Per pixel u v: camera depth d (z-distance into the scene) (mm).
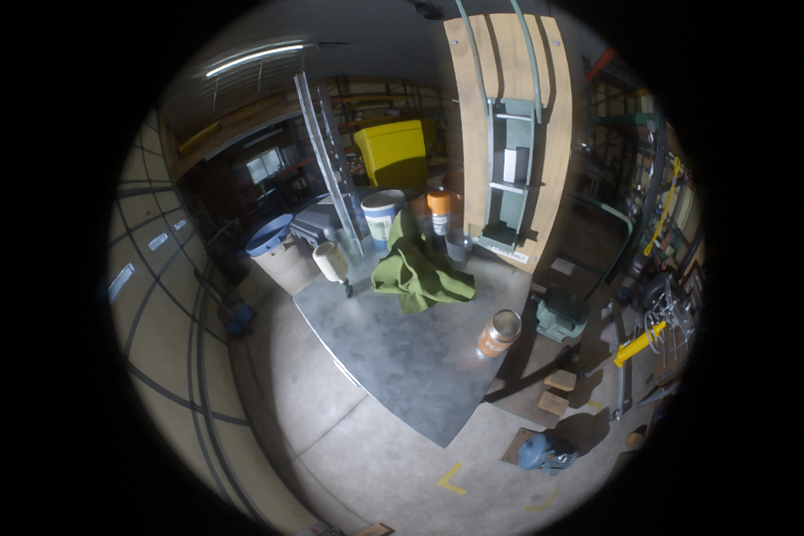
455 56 178
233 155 2542
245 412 655
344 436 678
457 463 487
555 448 269
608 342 637
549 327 683
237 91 1275
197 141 904
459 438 615
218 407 417
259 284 1913
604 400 351
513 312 260
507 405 566
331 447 606
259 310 1555
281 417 723
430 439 211
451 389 282
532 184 295
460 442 593
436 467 489
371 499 306
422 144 2054
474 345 342
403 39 2096
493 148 274
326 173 493
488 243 391
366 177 3209
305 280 1487
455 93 8496
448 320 400
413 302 454
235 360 1058
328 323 443
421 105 7069
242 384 873
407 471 487
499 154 304
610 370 478
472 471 420
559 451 238
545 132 202
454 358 330
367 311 457
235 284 2002
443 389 286
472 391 270
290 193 4075
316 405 837
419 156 2150
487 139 301
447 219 490
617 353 479
